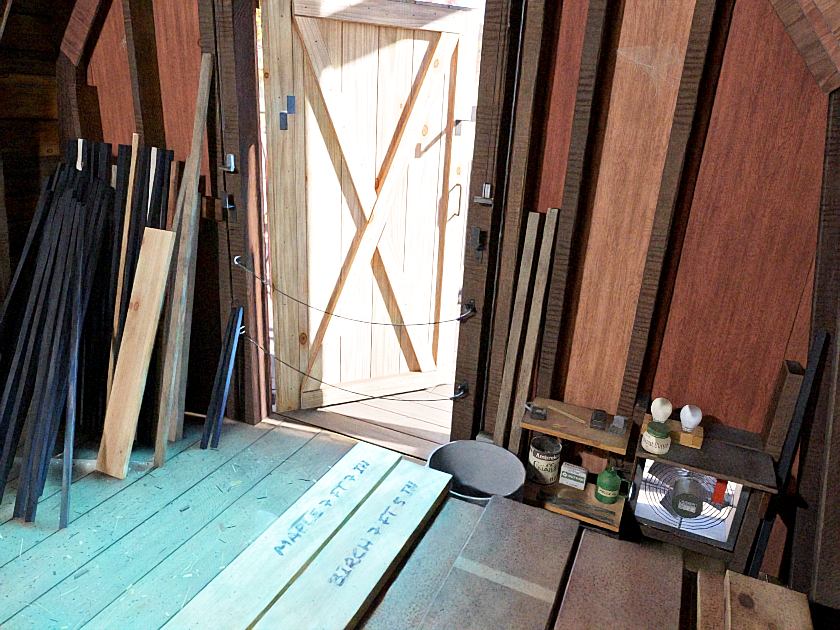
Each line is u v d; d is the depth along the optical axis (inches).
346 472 62.34
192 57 91.09
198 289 105.63
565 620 45.87
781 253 65.31
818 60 56.26
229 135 87.29
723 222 66.83
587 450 77.68
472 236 73.57
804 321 66.35
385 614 47.27
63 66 99.94
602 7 61.83
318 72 89.20
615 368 77.28
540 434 80.13
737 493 72.70
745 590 49.80
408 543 53.83
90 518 79.74
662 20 63.52
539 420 72.35
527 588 48.70
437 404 114.64
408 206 104.82
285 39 86.22
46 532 76.87
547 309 74.46
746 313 68.64
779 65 60.37
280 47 86.30
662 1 63.00
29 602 66.45
